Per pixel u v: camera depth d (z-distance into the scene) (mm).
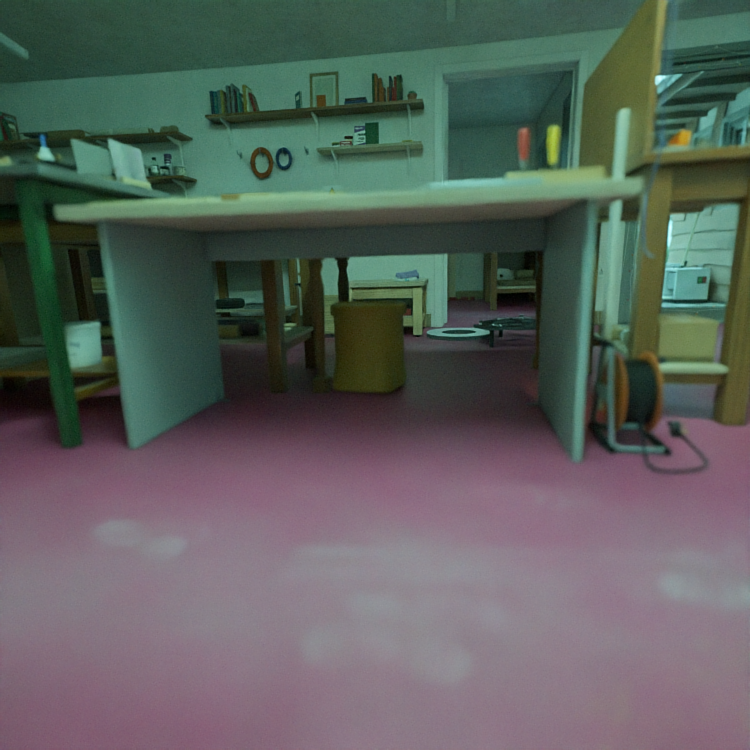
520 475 1404
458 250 1998
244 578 982
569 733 652
